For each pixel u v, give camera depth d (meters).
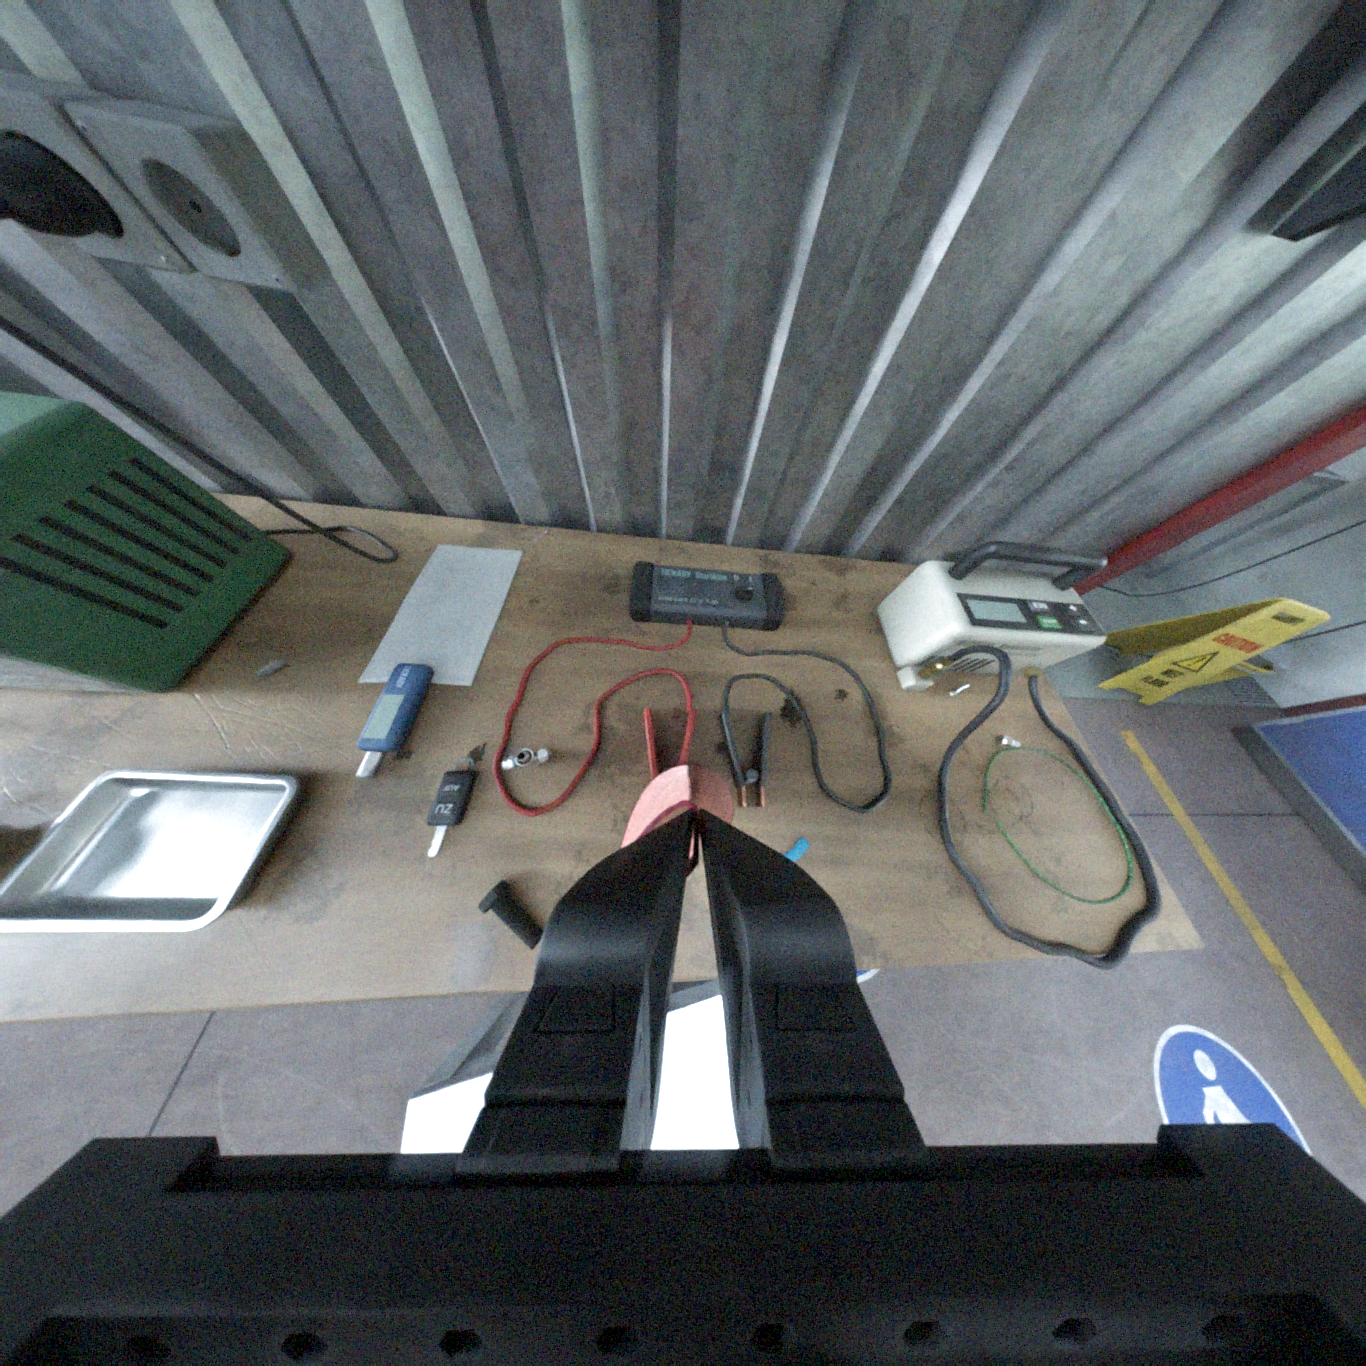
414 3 0.201
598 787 0.352
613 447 0.425
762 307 0.321
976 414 0.391
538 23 0.198
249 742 0.329
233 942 0.261
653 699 0.410
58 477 0.264
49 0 0.200
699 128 0.229
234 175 0.221
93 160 0.209
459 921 0.285
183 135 0.201
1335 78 0.222
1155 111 0.230
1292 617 1.319
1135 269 0.299
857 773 0.399
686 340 0.330
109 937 0.253
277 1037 0.792
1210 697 1.797
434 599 0.434
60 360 0.213
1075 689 1.690
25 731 0.309
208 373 0.367
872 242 0.281
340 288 0.297
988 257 0.281
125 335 0.326
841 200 0.255
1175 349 0.350
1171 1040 1.027
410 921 0.281
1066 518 0.548
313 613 0.405
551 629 0.439
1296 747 1.503
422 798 0.326
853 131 0.230
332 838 0.301
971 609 0.387
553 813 0.335
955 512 0.520
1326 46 0.213
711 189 0.251
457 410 0.401
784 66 0.218
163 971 0.248
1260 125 0.237
